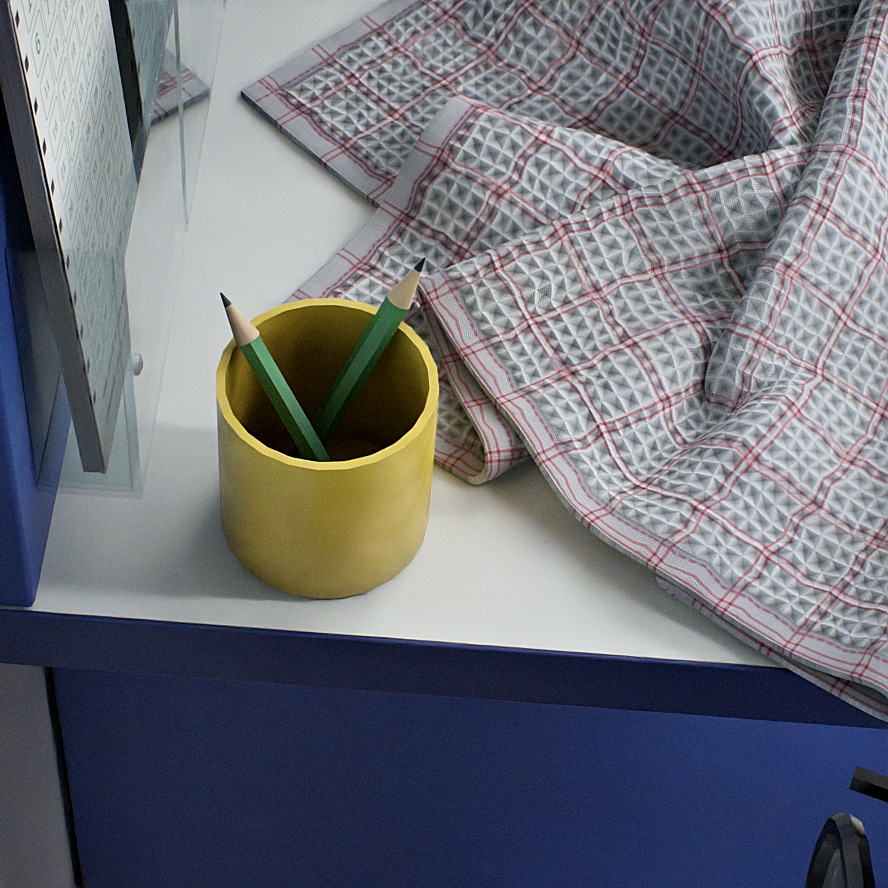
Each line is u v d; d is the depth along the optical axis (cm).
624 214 71.2
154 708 80.8
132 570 65.0
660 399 68.4
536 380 68.3
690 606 65.2
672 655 64.2
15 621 64.0
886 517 66.3
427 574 65.4
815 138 71.6
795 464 66.7
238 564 65.3
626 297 70.4
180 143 75.7
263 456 60.3
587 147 72.5
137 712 81.1
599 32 77.2
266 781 84.3
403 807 85.2
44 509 64.3
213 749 82.7
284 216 73.9
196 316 71.0
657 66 76.5
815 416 67.8
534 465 68.1
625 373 68.4
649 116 76.9
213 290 71.7
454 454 67.8
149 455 67.5
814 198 69.8
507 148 72.4
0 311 55.6
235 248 72.9
